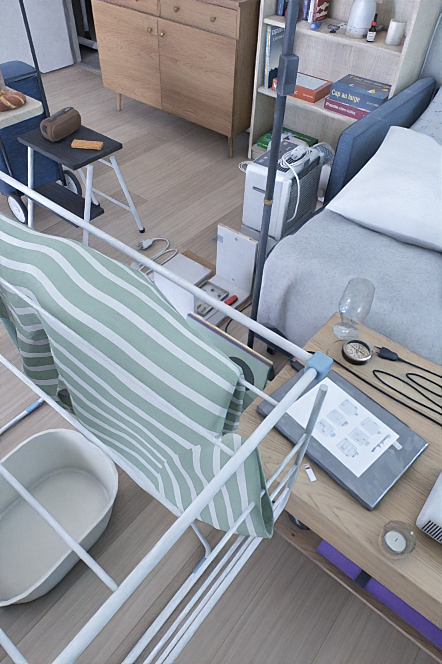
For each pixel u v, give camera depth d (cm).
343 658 111.1
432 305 129.4
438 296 134.0
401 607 101.3
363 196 150.1
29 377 78.0
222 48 230.4
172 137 292.0
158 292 62.1
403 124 202.9
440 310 129.2
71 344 58.6
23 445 127.8
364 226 156.0
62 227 224.0
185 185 253.8
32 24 330.2
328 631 114.7
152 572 122.4
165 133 295.4
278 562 125.1
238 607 117.6
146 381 55.5
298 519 107.5
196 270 202.7
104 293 59.0
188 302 160.5
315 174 184.9
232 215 235.8
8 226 68.4
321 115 259.8
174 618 115.5
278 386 111.9
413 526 90.3
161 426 56.8
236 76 236.6
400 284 136.1
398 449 98.9
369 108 219.0
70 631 112.9
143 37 258.2
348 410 105.1
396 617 107.1
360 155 179.9
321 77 247.5
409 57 198.4
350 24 204.9
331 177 183.0
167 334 55.0
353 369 116.2
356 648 112.5
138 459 66.7
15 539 126.5
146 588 119.8
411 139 167.4
